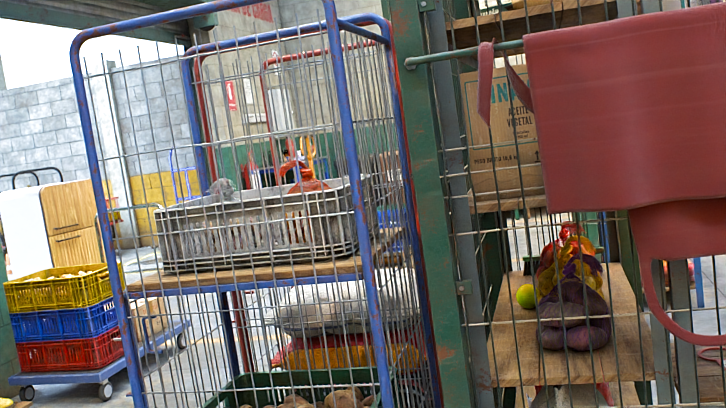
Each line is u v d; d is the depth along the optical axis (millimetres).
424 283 2061
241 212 1702
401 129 2003
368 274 1520
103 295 3574
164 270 1778
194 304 5456
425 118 1430
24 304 3544
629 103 1270
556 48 1296
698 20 1222
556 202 1353
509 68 1351
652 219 1323
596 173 1296
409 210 2026
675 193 1289
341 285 2217
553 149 1331
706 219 1313
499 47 1332
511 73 1356
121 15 5549
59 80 9543
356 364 2341
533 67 1314
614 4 1423
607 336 1629
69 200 5210
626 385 2398
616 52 1264
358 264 1555
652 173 1287
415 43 1413
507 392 2638
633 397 2295
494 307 2605
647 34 1253
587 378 1492
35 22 4538
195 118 2169
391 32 2053
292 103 8471
